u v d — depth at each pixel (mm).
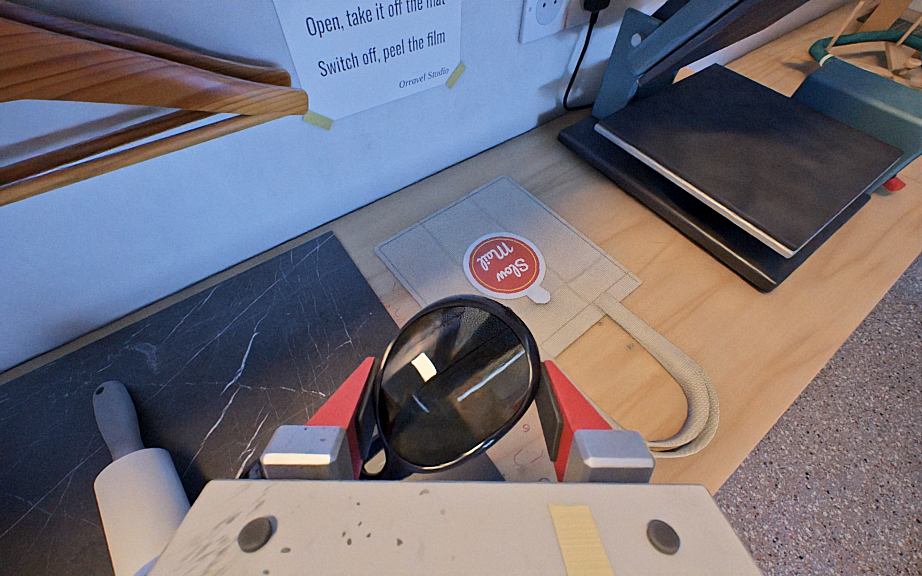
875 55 1014
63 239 353
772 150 497
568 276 484
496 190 572
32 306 378
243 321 440
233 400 389
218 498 79
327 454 91
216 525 74
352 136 462
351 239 517
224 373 405
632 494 83
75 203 339
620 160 576
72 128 302
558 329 441
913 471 1148
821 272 499
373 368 133
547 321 447
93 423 374
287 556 69
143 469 307
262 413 382
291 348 422
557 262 497
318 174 471
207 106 287
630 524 77
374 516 77
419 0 394
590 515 78
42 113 286
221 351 419
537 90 607
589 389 405
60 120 294
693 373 401
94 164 274
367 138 477
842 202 443
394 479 121
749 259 471
